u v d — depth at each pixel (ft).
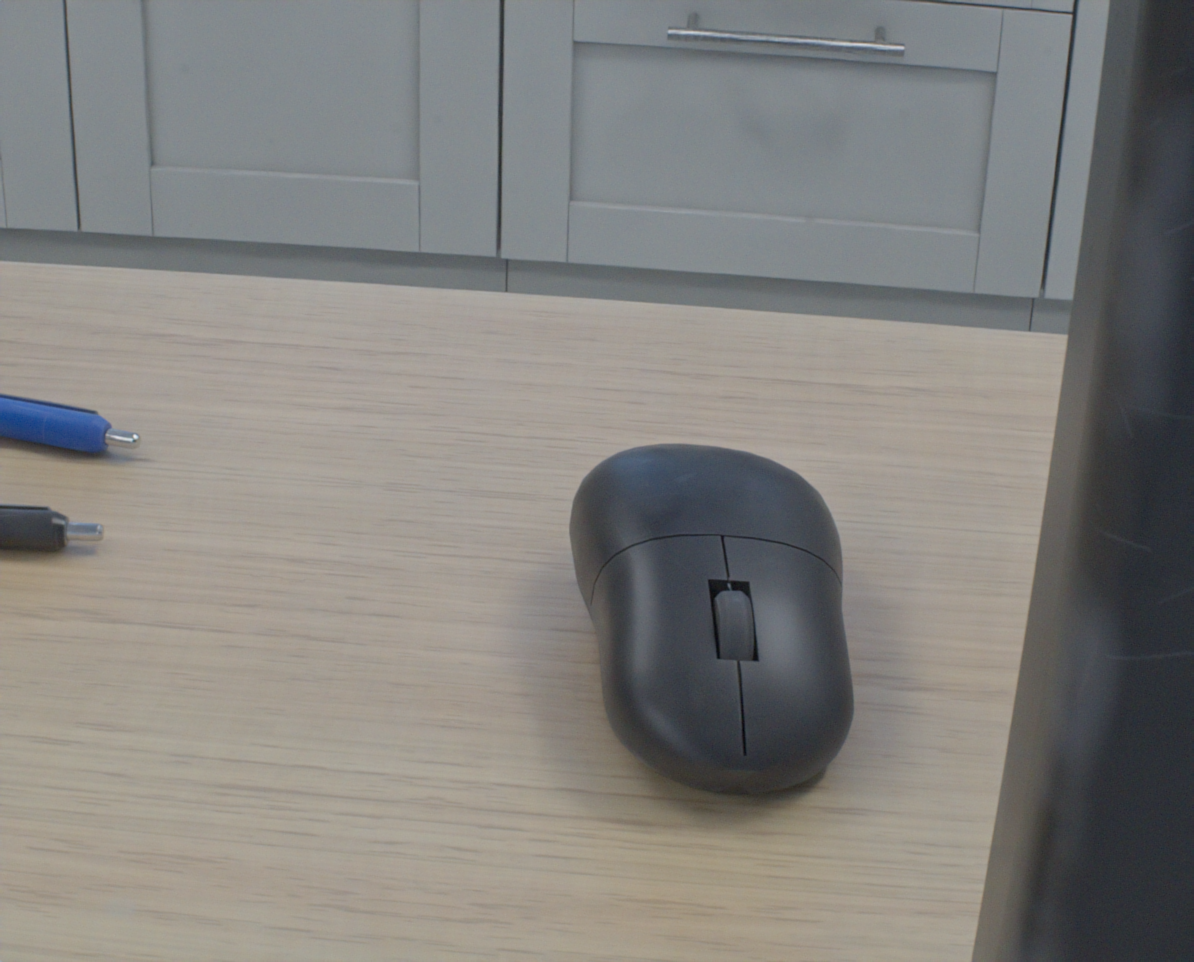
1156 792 0.598
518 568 2.076
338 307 2.420
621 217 7.676
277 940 1.709
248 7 7.447
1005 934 0.645
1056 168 7.512
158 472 2.179
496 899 1.751
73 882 1.749
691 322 2.412
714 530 1.909
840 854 1.797
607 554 1.915
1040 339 2.405
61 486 2.158
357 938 1.714
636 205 7.675
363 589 2.047
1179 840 0.606
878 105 7.422
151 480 2.169
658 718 1.810
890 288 7.953
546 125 7.536
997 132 7.400
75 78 7.593
